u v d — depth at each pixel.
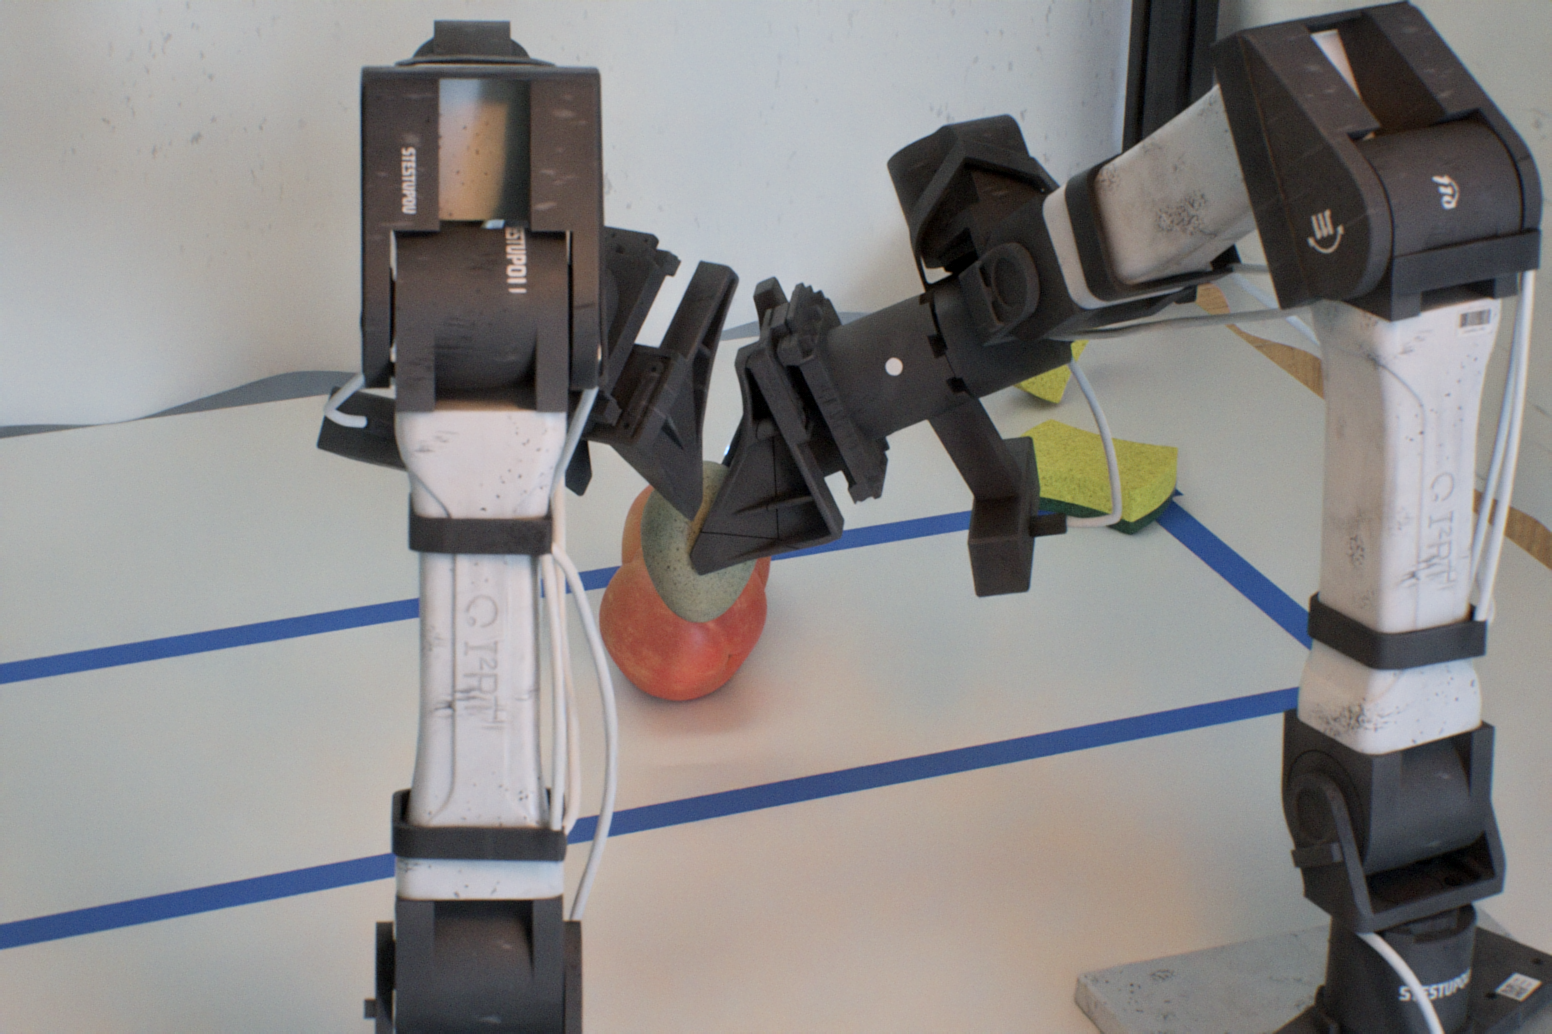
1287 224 1.857
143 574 2.416
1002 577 2.129
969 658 2.354
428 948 1.762
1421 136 1.847
